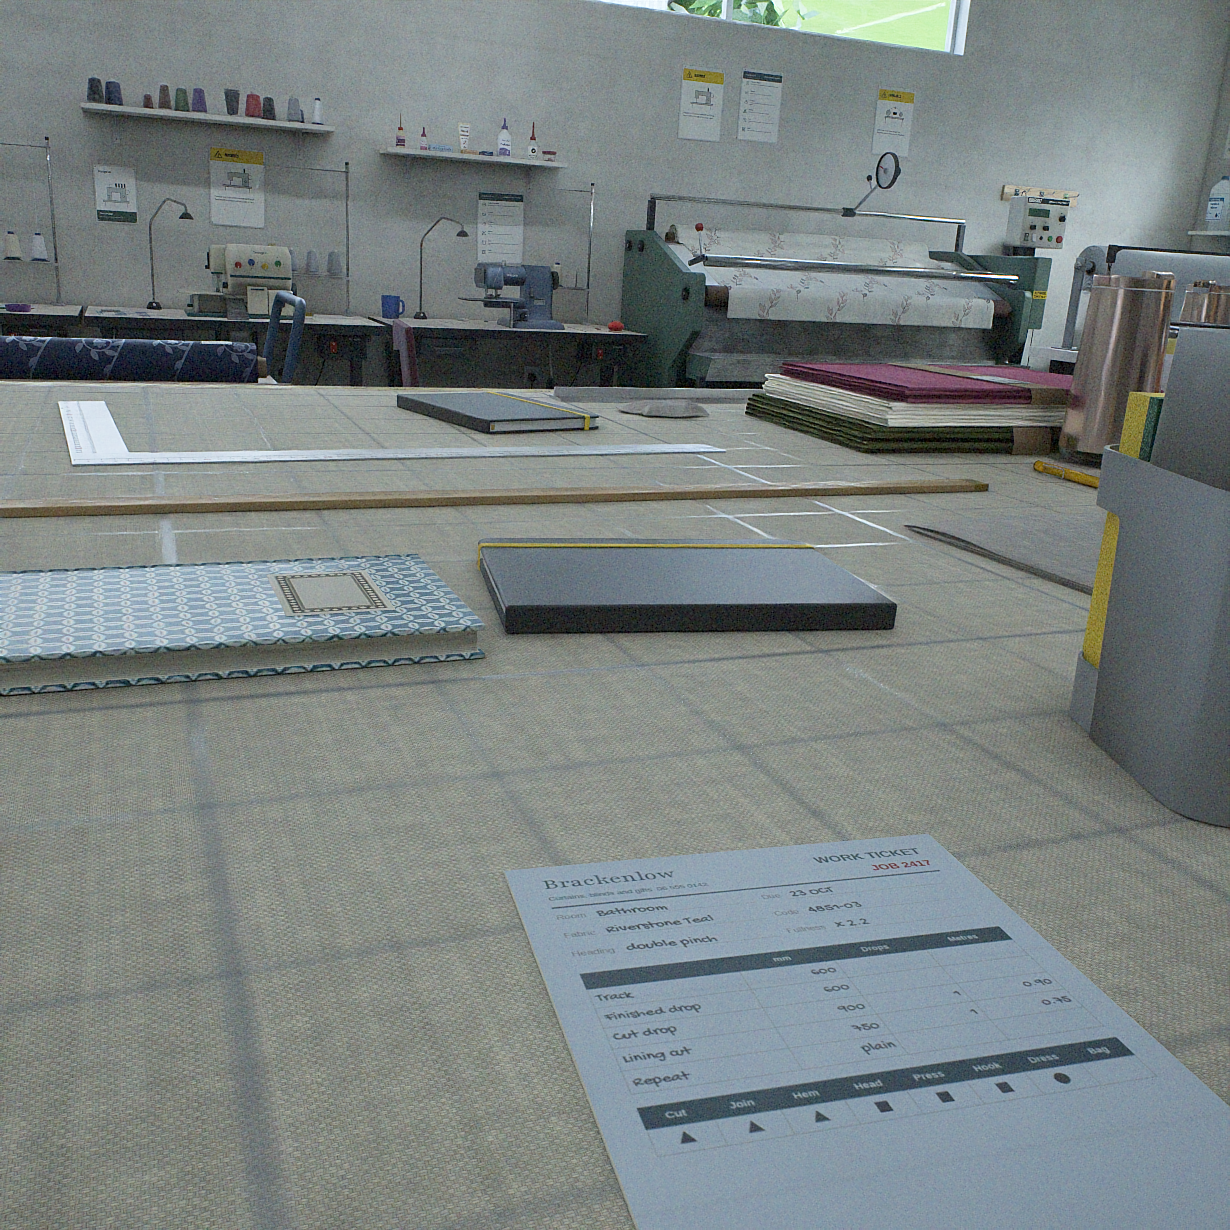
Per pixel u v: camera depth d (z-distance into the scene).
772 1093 0.273
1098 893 0.373
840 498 0.988
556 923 0.336
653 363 5.333
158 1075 0.268
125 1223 0.228
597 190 5.471
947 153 6.090
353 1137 0.253
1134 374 1.194
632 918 0.341
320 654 0.523
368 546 0.741
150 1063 0.271
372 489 0.911
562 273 5.438
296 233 5.043
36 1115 0.254
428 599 0.580
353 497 0.845
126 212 4.779
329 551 0.724
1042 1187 0.249
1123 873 0.387
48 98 4.570
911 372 1.411
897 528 0.886
